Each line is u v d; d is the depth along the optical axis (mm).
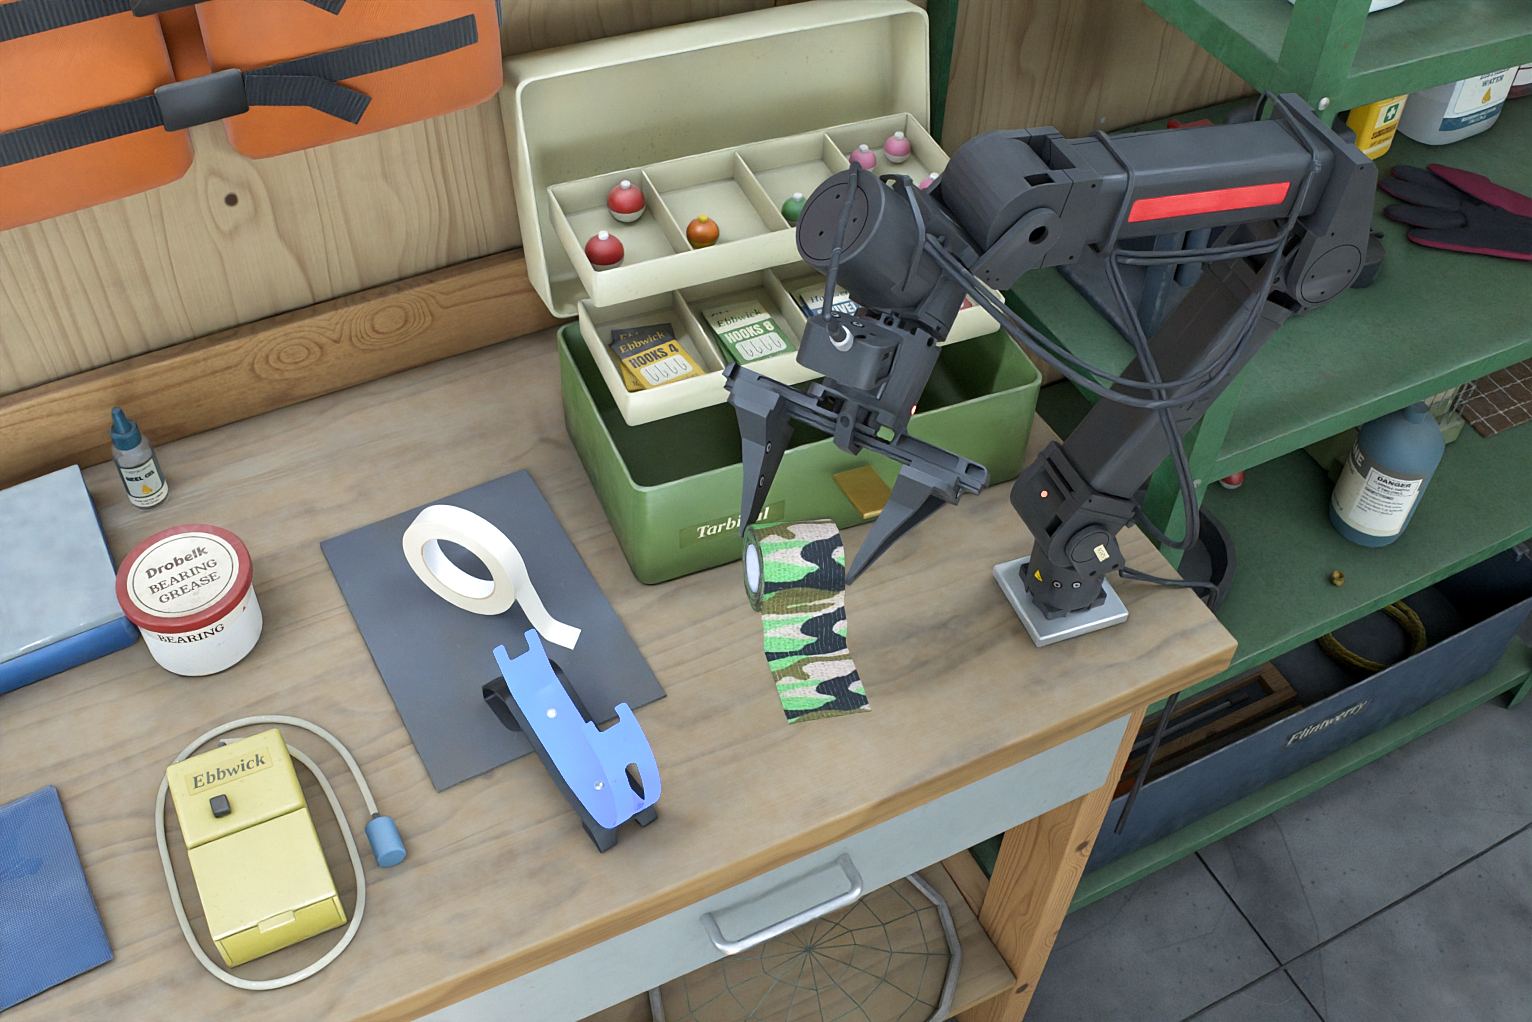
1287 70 987
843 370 797
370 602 1187
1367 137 1562
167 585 1102
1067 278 1429
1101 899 2031
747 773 1096
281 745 1046
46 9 902
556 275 1304
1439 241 1487
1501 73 1577
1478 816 2132
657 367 1182
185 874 1022
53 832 1030
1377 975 1959
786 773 1097
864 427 873
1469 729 2237
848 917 1720
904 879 1756
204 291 1241
